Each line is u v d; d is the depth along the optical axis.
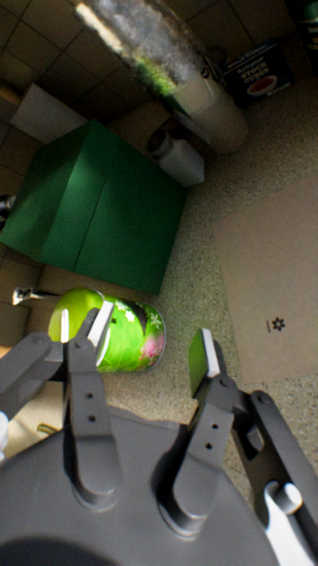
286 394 0.203
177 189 0.377
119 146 0.303
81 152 0.270
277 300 0.243
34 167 0.392
